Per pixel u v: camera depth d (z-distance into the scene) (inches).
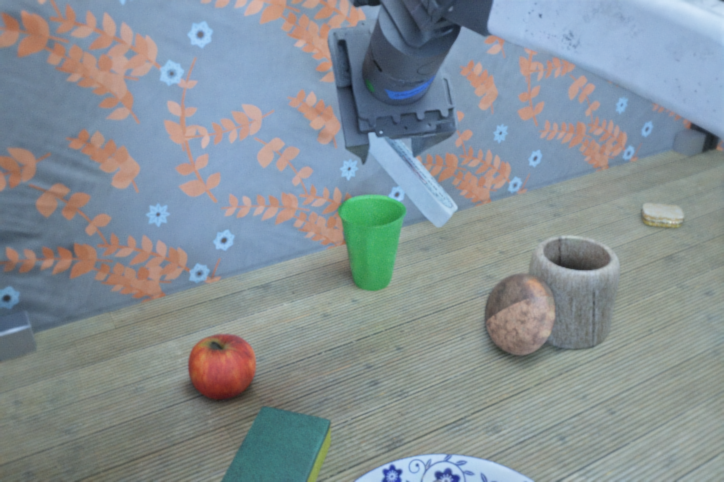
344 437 27.34
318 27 33.95
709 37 13.64
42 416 28.36
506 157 43.93
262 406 26.95
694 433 27.29
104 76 29.94
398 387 29.82
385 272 35.62
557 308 31.08
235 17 31.71
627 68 15.04
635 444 26.84
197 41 31.31
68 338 32.86
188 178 33.87
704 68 13.91
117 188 32.30
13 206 30.28
